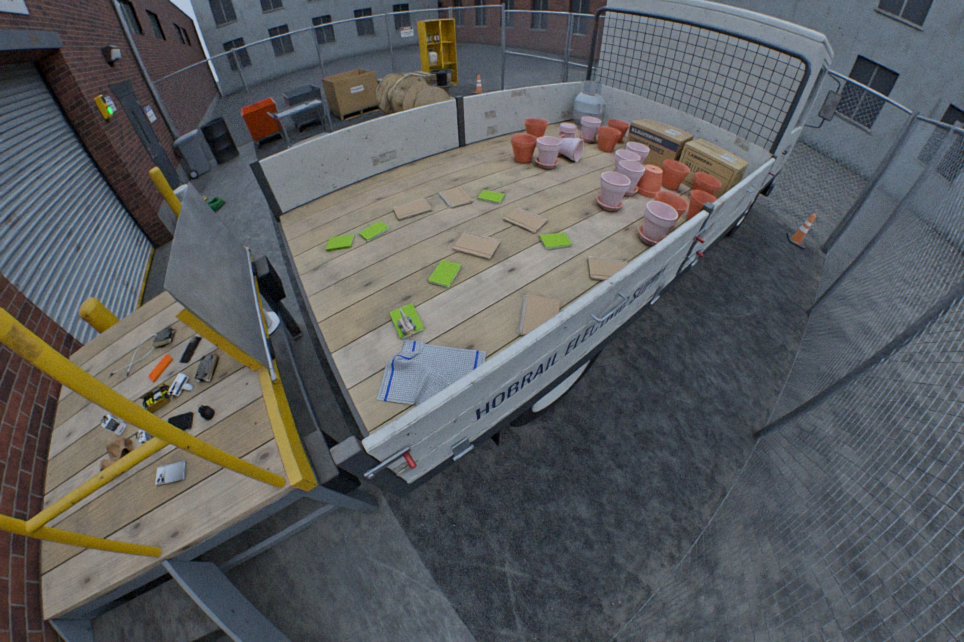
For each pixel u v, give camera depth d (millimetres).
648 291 1207
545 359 869
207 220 1236
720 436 1723
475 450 1781
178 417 967
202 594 702
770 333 2221
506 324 1266
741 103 1762
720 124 1903
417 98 4618
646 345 2207
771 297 2491
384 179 2106
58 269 1473
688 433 1762
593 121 2461
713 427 1768
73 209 1778
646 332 2281
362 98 5918
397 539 1460
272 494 840
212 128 4647
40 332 973
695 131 2099
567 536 1453
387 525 1505
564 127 2238
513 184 1991
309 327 2384
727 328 2276
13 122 967
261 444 947
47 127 1403
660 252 951
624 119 2587
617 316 1098
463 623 1190
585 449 1757
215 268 1098
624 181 1706
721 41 1529
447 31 6724
